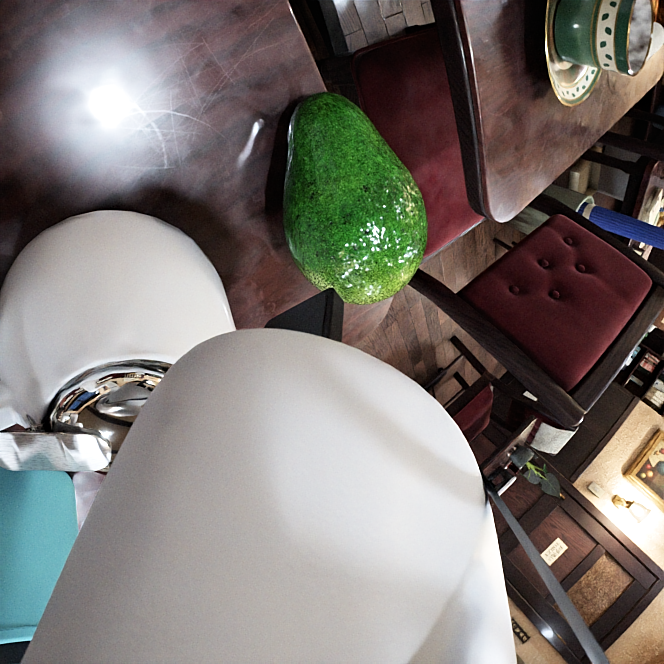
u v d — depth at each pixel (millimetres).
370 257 143
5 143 99
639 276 556
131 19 97
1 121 93
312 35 632
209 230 171
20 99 93
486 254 1524
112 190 134
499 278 625
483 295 614
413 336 1575
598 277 573
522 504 2168
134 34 102
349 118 132
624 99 317
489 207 287
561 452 2235
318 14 569
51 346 87
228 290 198
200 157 147
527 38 193
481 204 293
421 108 444
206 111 136
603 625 1435
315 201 138
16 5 72
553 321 551
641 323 529
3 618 96
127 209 143
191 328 113
